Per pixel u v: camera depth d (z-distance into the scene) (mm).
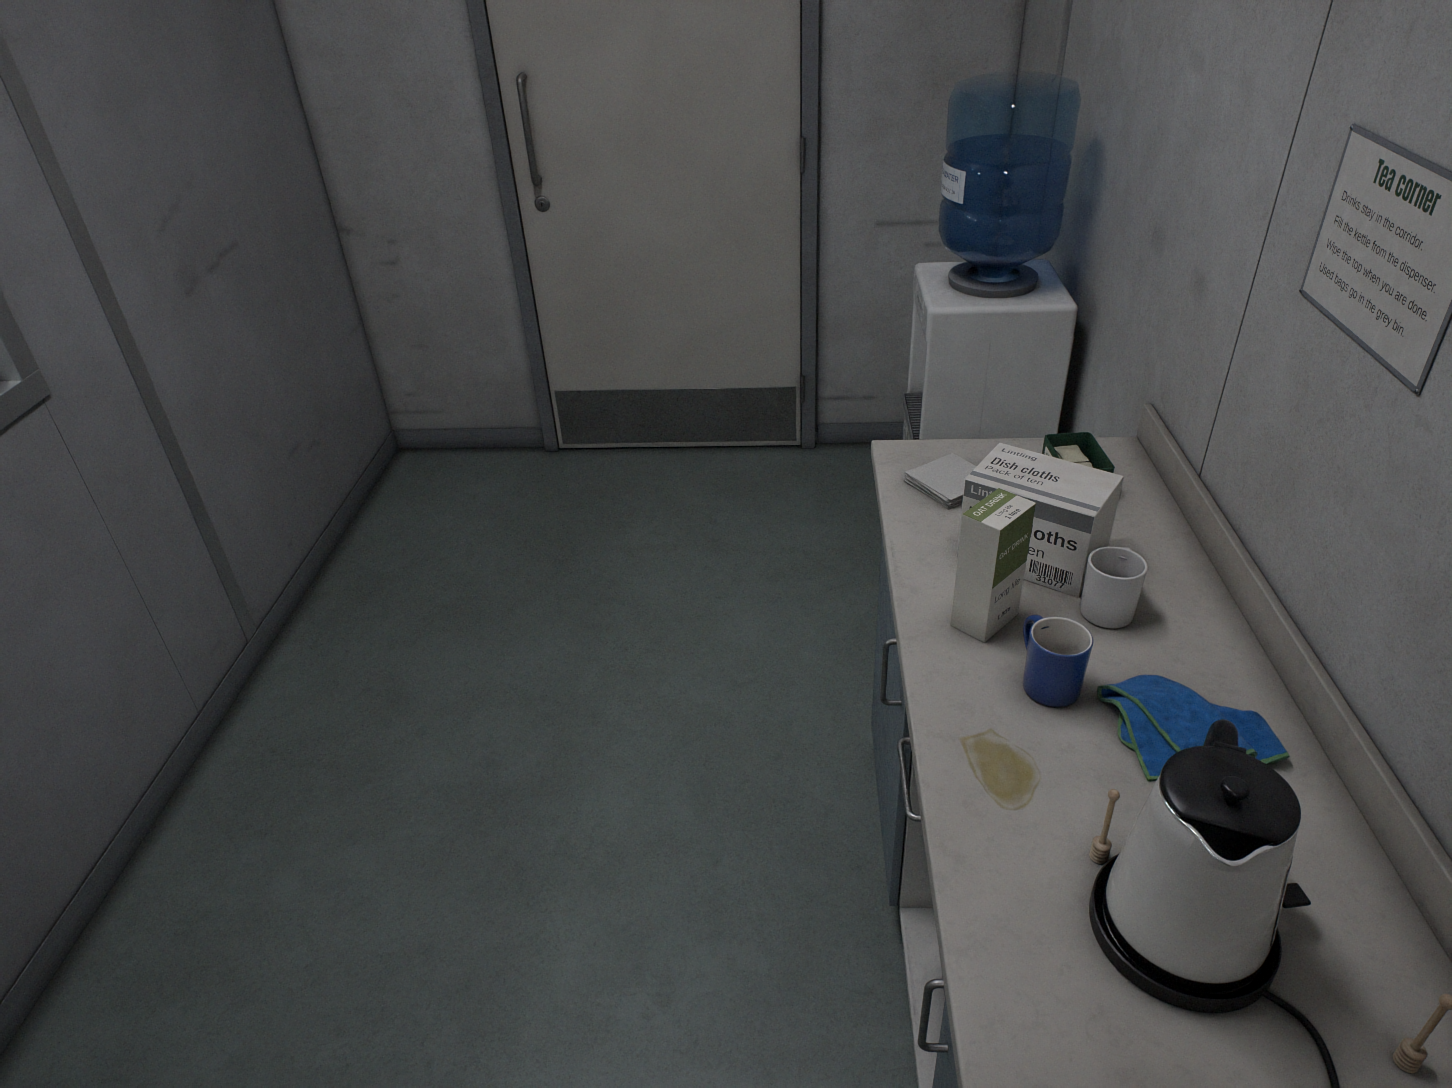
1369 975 1000
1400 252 1099
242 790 2423
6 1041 1922
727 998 1928
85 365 2145
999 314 2191
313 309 3156
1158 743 1236
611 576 3068
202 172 2575
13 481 1948
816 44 2884
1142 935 981
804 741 2467
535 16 2891
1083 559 1464
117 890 2203
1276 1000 974
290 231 3018
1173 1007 980
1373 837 1132
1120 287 2028
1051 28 2559
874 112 3023
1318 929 1042
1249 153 1462
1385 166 1127
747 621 2859
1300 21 1319
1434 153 1047
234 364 2709
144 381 2332
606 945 2033
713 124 3035
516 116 3053
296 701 2672
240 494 2732
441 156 3168
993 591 1379
